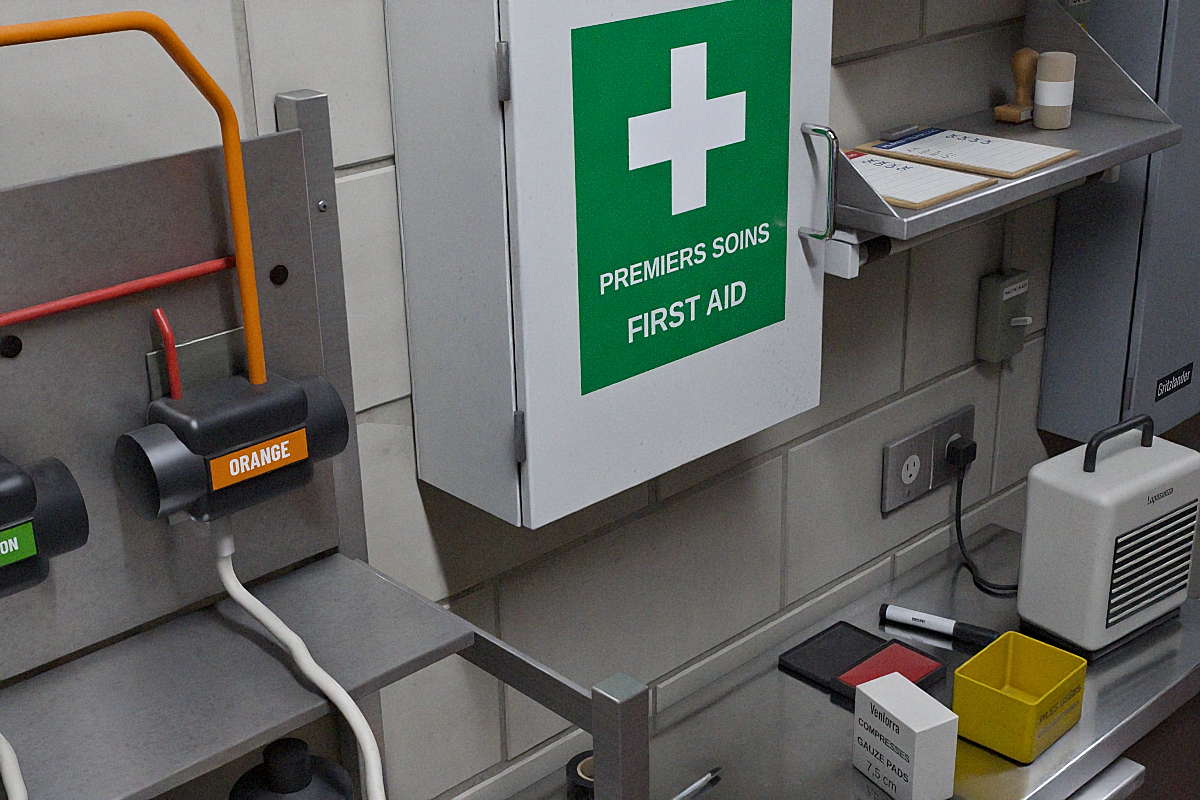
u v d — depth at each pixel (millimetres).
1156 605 1746
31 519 980
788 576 1747
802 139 1330
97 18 929
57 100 1032
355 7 1169
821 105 1335
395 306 1268
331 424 1123
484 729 1475
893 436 1815
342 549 1255
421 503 1346
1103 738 1579
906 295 1764
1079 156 1557
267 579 1254
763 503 1681
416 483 1337
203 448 1057
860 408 1756
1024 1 1764
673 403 1306
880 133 1616
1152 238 1847
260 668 1096
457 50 1133
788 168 1327
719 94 1245
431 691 1413
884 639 1744
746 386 1366
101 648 1165
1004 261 1846
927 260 1768
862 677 1665
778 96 1294
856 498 1798
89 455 1073
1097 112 1733
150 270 1067
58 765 996
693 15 1202
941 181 1463
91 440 1071
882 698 1492
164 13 1068
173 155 1057
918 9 1635
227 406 1071
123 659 1111
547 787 1526
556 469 1231
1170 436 2321
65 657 1147
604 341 1229
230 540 1114
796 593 1767
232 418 1068
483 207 1162
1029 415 2018
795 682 1685
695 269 1280
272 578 1257
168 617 1199
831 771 1539
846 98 1592
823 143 1350
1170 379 1976
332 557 1243
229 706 1053
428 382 1279
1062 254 1937
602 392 1243
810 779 1528
